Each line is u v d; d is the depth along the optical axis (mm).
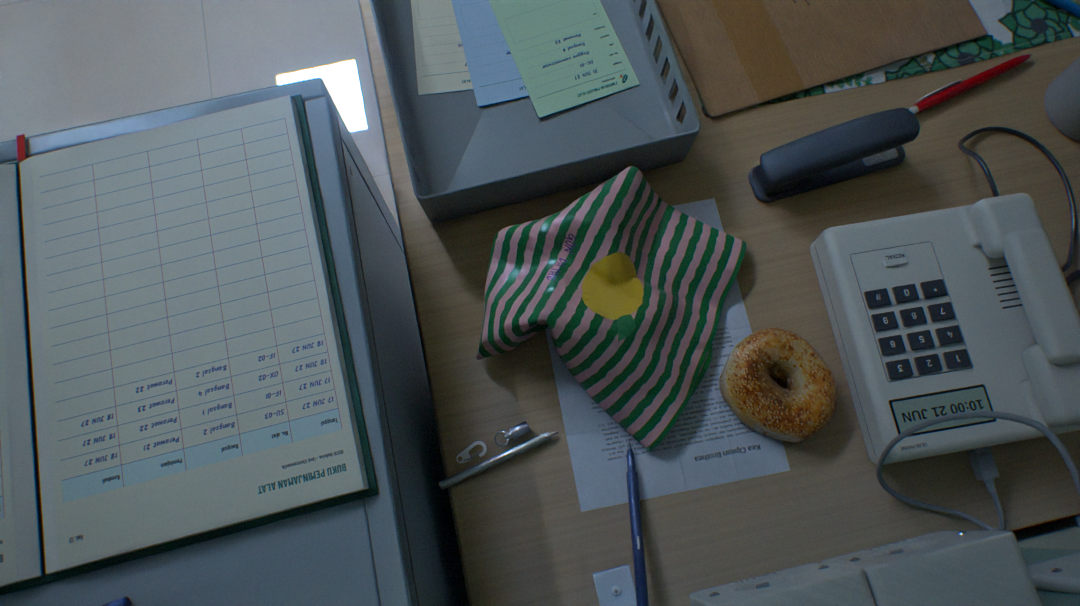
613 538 632
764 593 395
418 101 753
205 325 524
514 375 674
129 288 533
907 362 619
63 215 550
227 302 529
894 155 722
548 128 742
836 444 652
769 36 766
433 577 589
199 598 483
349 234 557
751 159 733
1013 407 610
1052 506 635
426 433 729
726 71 757
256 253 539
